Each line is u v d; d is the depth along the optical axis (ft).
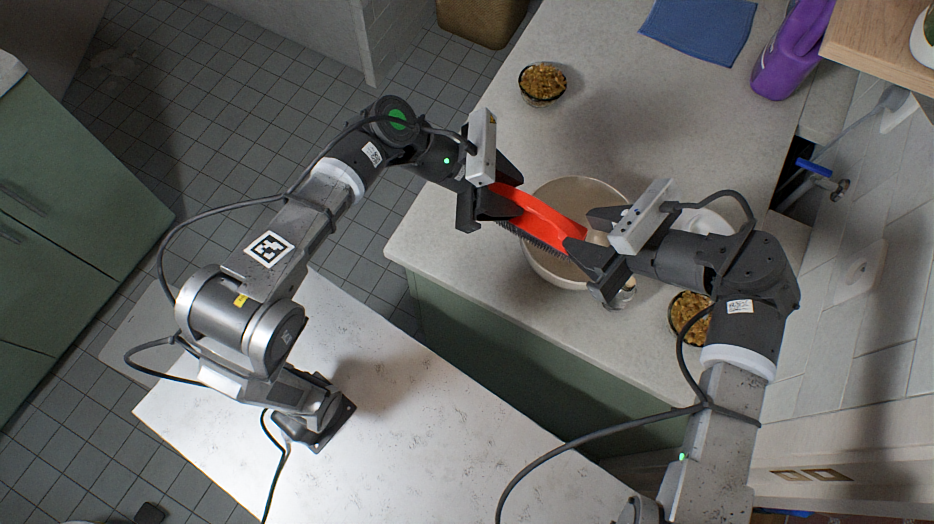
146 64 7.311
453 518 2.598
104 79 7.205
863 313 2.267
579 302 2.957
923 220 2.169
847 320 2.351
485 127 2.063
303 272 1.674
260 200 1.740
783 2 3.852
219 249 6.250
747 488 1.369
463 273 3.018
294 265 1.596
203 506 5.193
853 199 2.834
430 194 3.214
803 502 2.405
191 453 2.703
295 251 1.621
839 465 2.002
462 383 2.850
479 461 2.699
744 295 1.589
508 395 4.942
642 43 3.691
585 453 5.411
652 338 2.881
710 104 3.492
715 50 3.658
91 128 6.895
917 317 1.931
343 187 1.786
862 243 2.538
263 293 1.530
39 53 6.609
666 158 3.327
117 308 5.962
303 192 1.755
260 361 1.520
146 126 6.915
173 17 7.648
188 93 7.126
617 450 4.585
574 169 3.291
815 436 2.181
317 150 6.794
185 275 6.121
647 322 2.915
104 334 5.846
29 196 4.358
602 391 3.317
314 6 6.421
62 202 4.656
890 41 1.953
